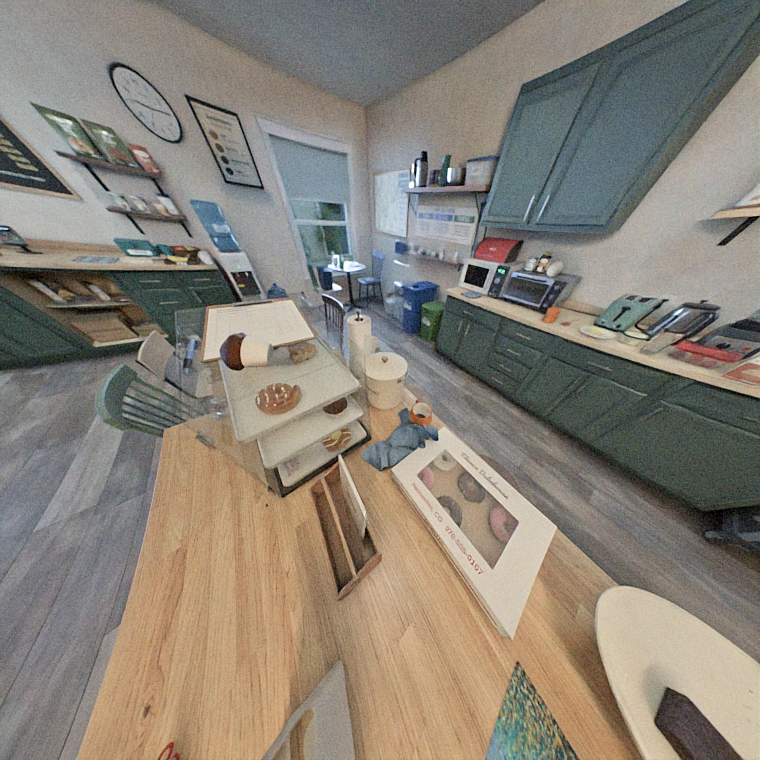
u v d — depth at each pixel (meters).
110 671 0.408
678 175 1.348
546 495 1.483
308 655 0.404
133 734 0.372
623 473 1.652
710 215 1.321
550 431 1.909
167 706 0.382
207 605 0.447
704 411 1.215
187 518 0.551
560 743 0.372
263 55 2.241
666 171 1.369
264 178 2.685
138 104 2.100
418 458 0.614
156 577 0.479
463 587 0.471
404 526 0.545
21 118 1.957
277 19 1.809
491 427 1.907
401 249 3.220
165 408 1.929
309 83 2.556
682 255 1.412
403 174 2.760
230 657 0.406
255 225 2.847
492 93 1.843
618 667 0.357
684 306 1.299
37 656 1.013
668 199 1.387
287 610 0.439
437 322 2.875
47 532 1.293
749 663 0.382
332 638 0.416
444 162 2.143
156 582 0.474
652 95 1.179
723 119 1.243
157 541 0.521
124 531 1.275
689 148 1.311
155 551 0.508
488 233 2.189
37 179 2.067
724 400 1.158
